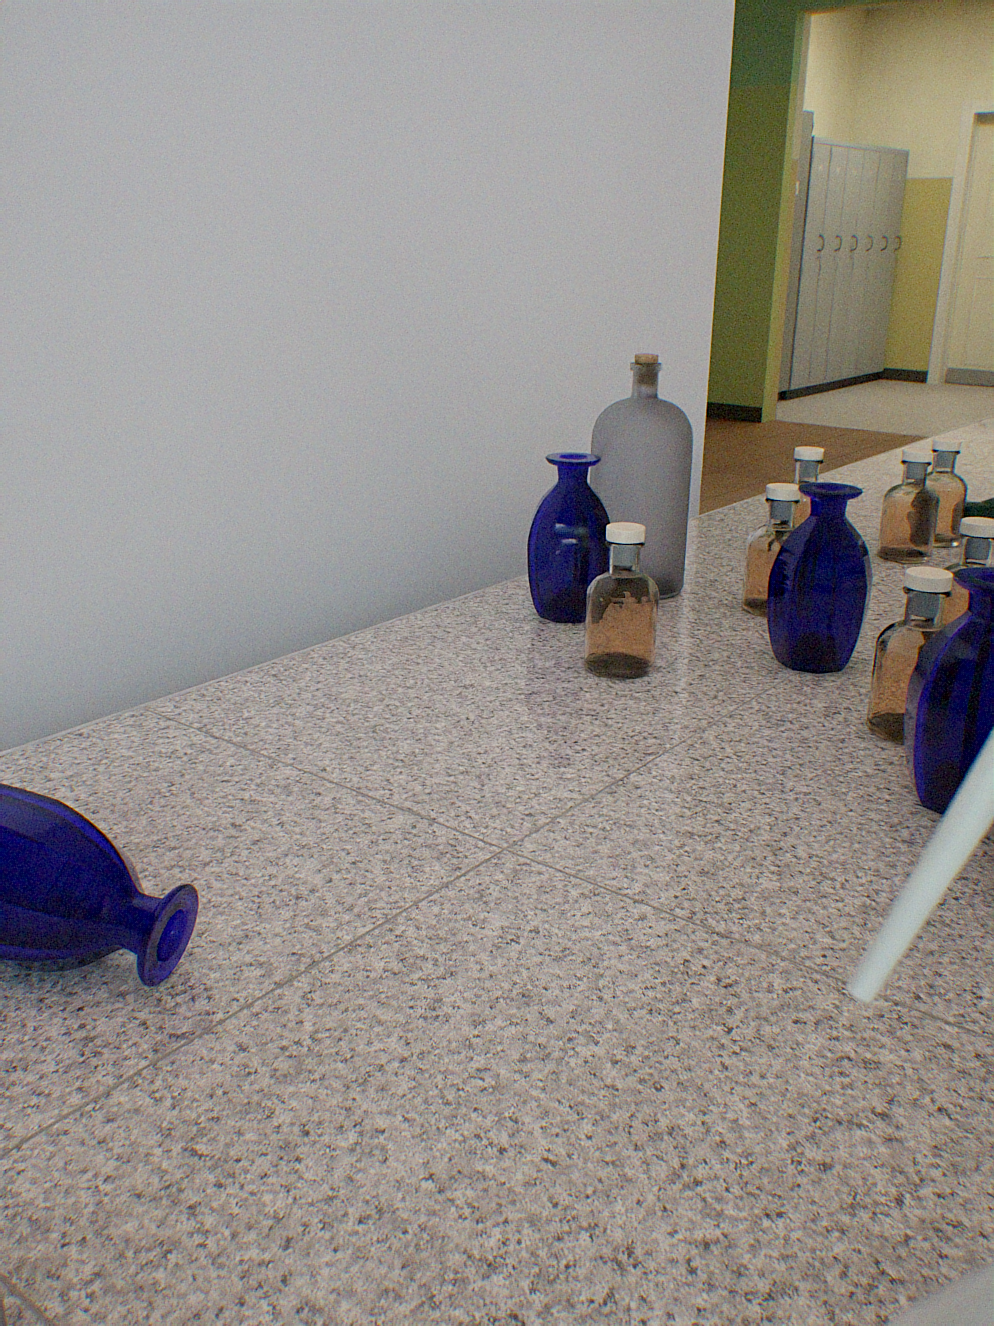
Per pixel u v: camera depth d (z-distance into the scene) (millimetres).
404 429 1036
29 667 788
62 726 819
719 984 497
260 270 873
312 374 936
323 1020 471
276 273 885
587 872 582
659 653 886
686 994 490
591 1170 398
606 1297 351
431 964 508
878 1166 401
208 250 832
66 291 752
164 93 778
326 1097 430
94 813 634
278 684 816
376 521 1032
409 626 938
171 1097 429
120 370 796
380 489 1028
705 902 558
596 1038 463
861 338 9730
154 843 604
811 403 8820
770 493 951
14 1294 349
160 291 808
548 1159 402
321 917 542
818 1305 349
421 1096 431
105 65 741
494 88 1036
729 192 7611
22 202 717
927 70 9472
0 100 693
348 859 591
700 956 516
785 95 7239
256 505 918
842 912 551
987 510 1216
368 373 986
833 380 9479
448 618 959
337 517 992
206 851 597
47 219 732
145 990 488
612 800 656
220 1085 435
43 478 767
